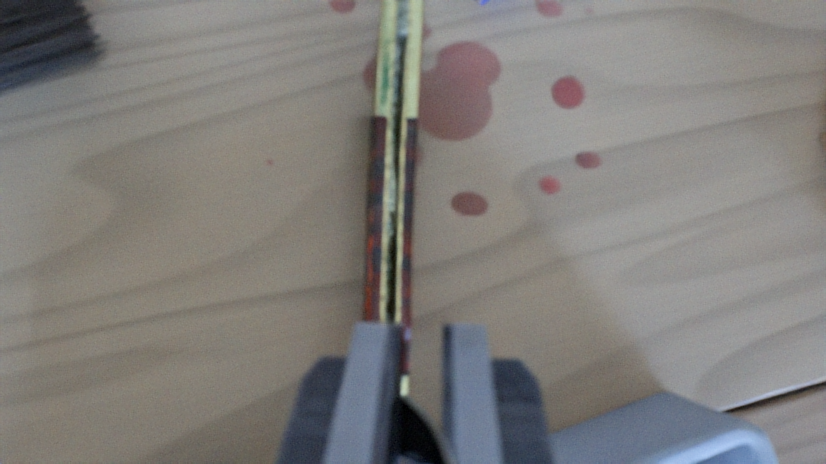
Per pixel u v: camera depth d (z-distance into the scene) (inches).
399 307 5.02
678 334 5.84
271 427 5.32
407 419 3.74
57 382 5.12
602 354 5.73
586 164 5.81
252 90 5.45
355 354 3.47
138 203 5.28
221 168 5.38
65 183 5.21
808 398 5.97
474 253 5.63
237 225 5.37
